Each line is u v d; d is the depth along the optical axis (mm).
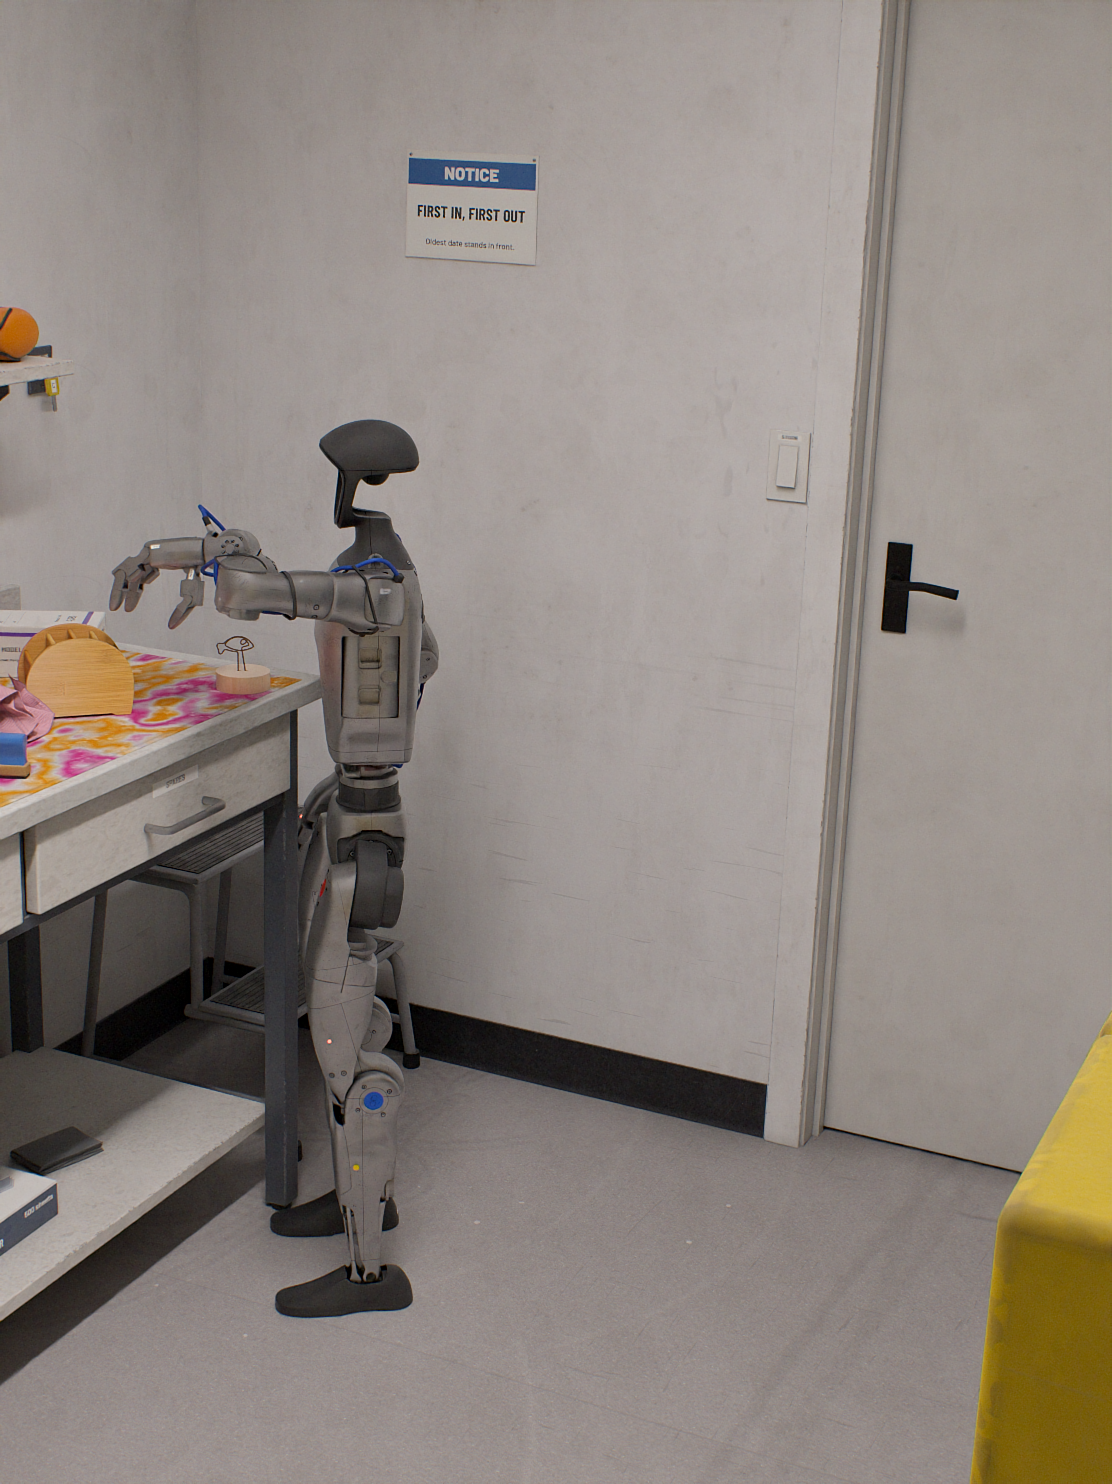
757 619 3597
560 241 3581
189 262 3863
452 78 3591
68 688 3025
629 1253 3437
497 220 3615
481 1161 3716
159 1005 4135
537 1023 3984
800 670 3574
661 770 3744
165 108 3729
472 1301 3285
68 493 3647
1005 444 3426
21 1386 3031
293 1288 3259
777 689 3613
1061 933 3587
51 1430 2935
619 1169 3705
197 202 3857
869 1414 3036
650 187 3491
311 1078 4003
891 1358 3173
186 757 2995
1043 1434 317
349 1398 3031
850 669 3600
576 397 3638
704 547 3606
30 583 3592
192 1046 4119
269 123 3759
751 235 3438
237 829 3877
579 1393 3062
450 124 3614
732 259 3462
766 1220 3553
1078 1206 312
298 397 3871
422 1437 2949
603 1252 3437
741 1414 3026
